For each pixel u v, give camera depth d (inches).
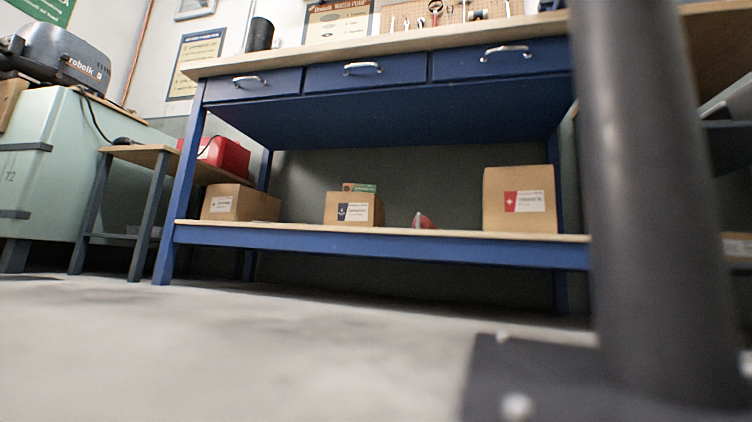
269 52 45.09
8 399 9.47
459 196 58.56
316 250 38.41
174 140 67.22
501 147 58.65
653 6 15.53
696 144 13.88
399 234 36.13
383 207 52.55
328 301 41.15
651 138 14.16
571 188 53.66
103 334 17.41
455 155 60.69
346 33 75.42
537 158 56.40
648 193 13.76
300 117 51.05
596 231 15.46
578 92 17.85
